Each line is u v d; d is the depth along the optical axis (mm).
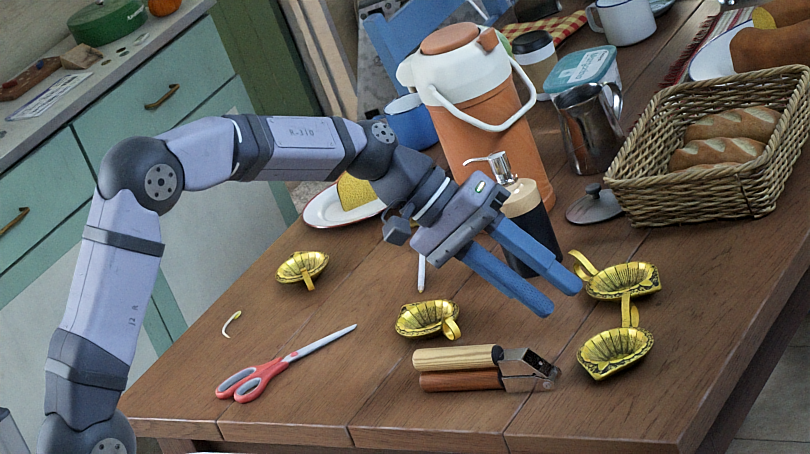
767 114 2148
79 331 1681
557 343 1940
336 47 4838
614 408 1772
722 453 1869
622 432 1727
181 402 2199
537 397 1852
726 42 2490
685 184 2023
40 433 1716
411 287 2225
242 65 5029
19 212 3335
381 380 2031
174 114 3697
